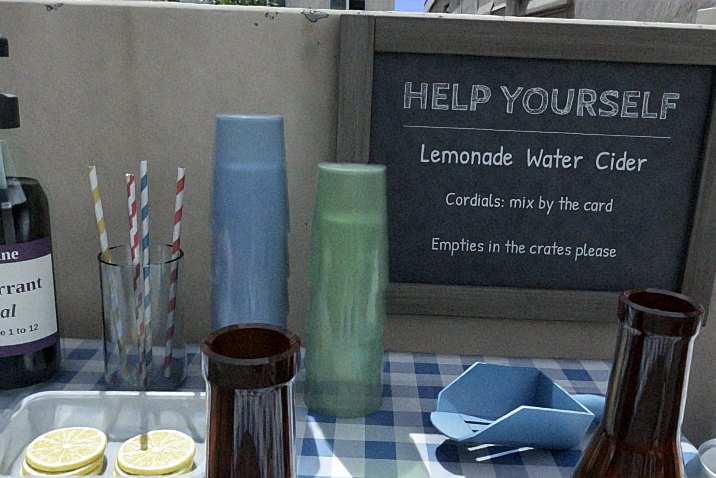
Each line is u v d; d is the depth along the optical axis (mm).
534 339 759
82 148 706
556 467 523
